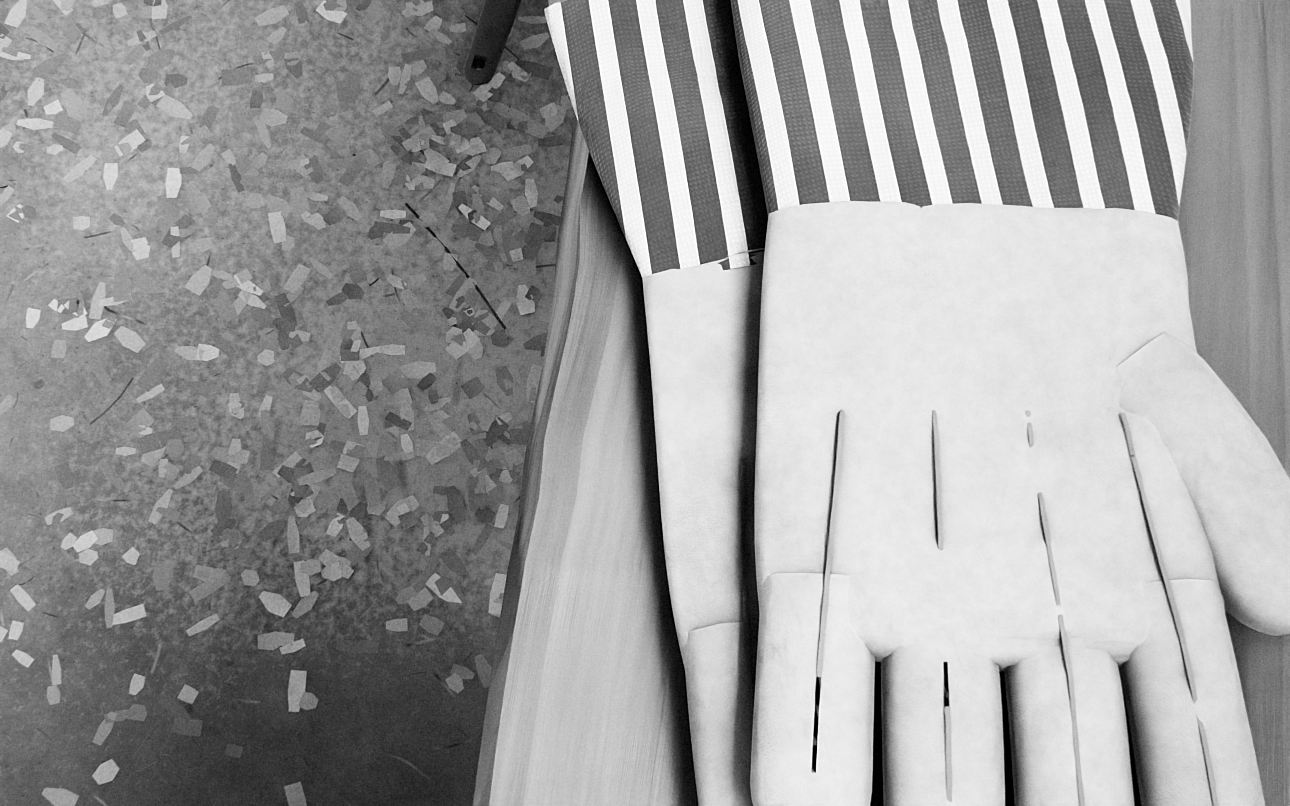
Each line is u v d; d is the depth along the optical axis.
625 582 0.502
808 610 0.465
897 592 0.466
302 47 1.518
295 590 1.383
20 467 1.412
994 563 0.468
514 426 1.421
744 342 0.508
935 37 0.515
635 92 0.528
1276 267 0.529
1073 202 0.501
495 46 1.452
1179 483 0.476
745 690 0.474
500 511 1.399
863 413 0.483
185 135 1.495
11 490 1.406
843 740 0.455
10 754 1.347
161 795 1.338
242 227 1.471
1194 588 0.466
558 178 1.481
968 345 0.486
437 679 1.362
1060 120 0.507
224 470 1.410
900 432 0.480
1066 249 0.495
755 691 0.463
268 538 1.393
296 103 1.503
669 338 0.511
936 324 0.488
